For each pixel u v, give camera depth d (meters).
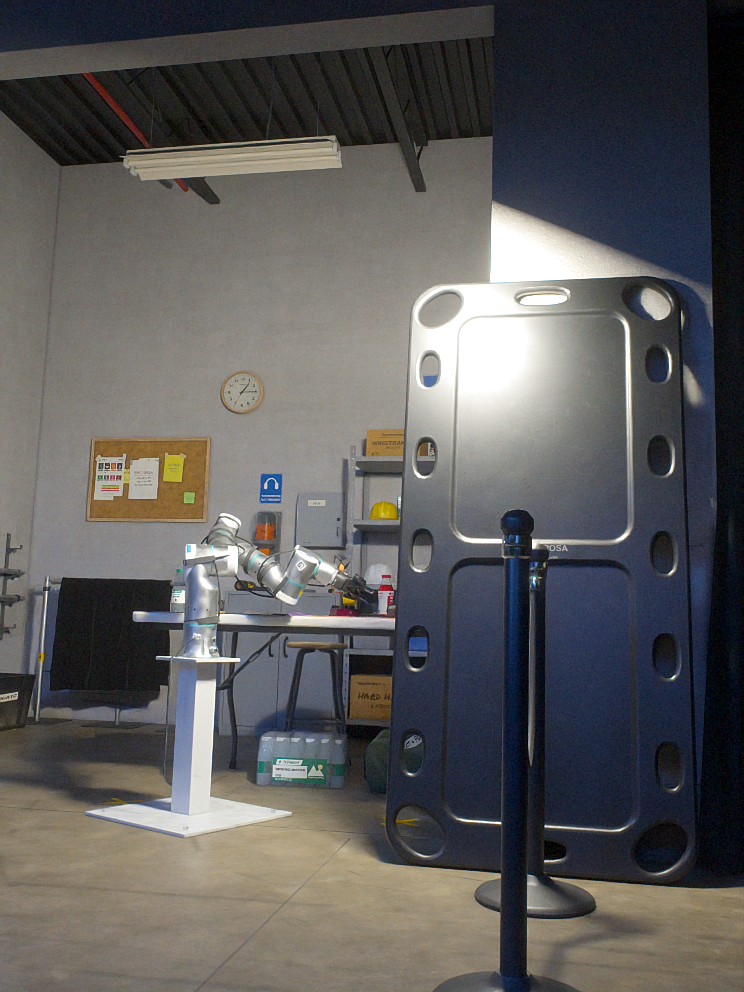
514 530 1.907
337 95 6.272
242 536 6.594
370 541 6.415
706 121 3.330
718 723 3.014
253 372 6.751
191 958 2.039
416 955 2.100
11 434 6.651
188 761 3.489
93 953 2.052
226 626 4.117
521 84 3.481
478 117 6.434
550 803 2.857
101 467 6.847
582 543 3.045
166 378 6.874
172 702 6.523
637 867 2.758
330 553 6.457
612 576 3.007
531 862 2.544
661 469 3.192
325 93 6.183
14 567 6.691
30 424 6.889
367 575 6.052
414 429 3.259
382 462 6.045
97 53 3.926
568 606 3.007
